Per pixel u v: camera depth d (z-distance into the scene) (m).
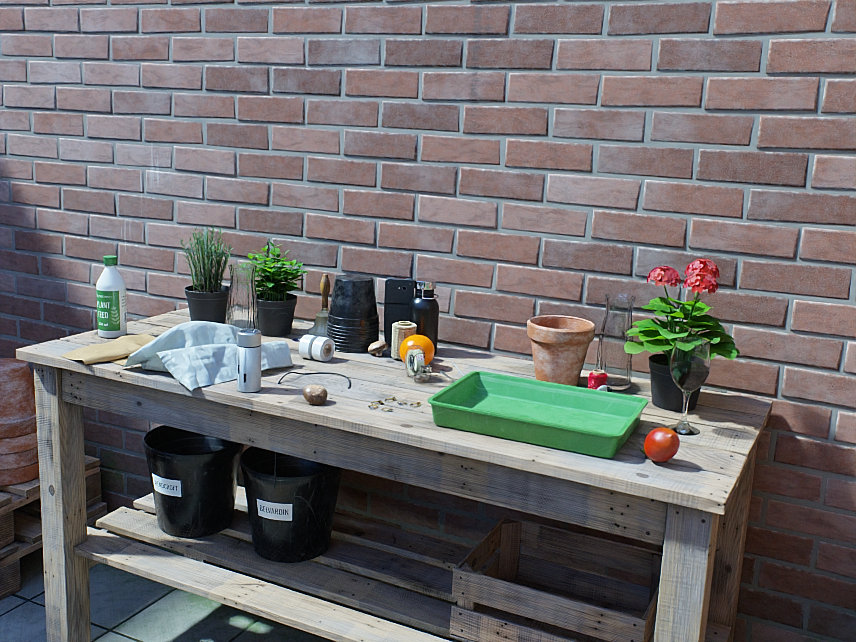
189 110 2.571
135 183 2.709
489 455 1.624
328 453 1.834
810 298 1.929
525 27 2.097
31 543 2.676
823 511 1.995
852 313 1.895
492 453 1.621
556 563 2.121
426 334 2.213
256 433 1.909
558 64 2.077
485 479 1.682
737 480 1.563
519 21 2.101
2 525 2.592
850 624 2.012
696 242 2.009
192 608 2.603
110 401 2.085
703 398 1.984
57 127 2.808
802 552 2.029
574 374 1.999
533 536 2.132
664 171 2.015
